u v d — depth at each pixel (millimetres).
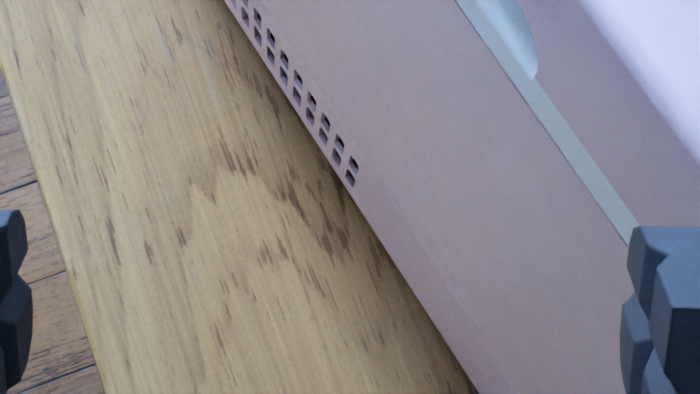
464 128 245
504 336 309
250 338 390
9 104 1172
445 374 389
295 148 406
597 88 178
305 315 392
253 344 389
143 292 392
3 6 416
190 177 403
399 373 388
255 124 408
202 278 394
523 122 213
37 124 406
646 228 124
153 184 402
